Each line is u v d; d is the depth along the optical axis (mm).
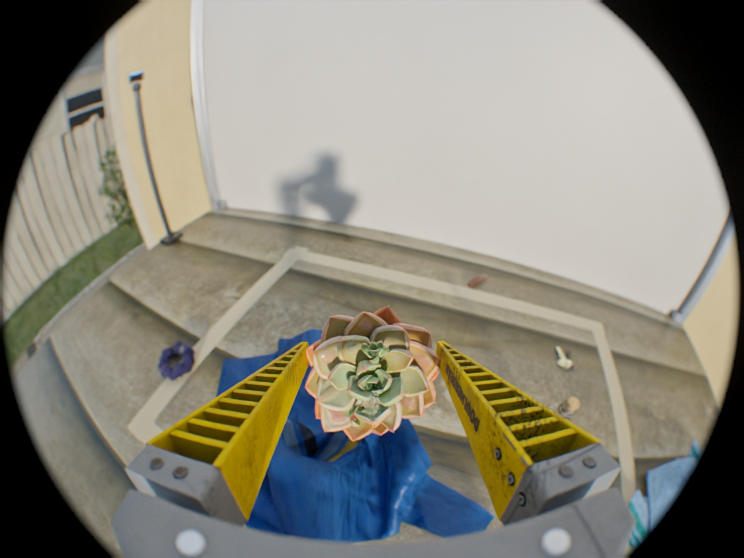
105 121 1663
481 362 377
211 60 492
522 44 307
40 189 1156
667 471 159
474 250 632
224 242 629
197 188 907
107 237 2230
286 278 519
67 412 217
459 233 620
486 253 625
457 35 343
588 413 292
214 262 557
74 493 129
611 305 492
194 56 463
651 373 327
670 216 347
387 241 647
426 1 308
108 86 669
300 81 498
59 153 1238
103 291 456
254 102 560
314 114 546
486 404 85
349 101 504
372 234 673
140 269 530
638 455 215
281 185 704
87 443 197
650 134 281
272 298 471
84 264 1777
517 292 514
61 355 293
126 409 262
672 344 378
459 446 278
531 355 386
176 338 379
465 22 318
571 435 60
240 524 54
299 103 536
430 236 653
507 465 62
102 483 165
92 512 126
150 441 54
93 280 1578
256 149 652
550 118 381
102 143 1766
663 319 451
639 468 198
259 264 554
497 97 400
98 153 1762
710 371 474
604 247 482
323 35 410
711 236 286
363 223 697
